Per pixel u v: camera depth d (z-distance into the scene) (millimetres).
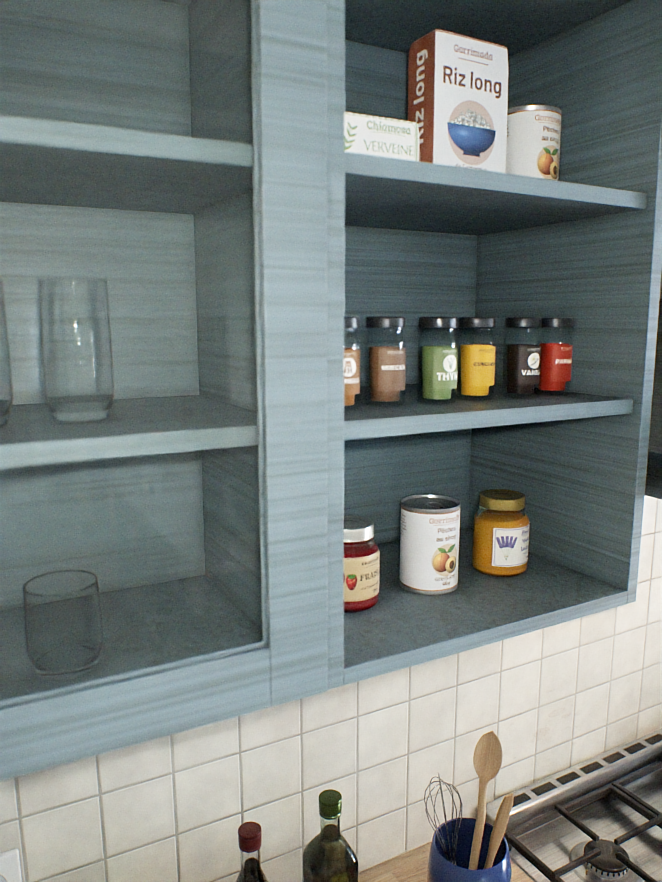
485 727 1254
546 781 1328
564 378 874
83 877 926
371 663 693
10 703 531
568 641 1327
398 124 737
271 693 638
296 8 552
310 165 579
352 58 922
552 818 1277
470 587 886
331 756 1096
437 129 772
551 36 897
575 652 1342
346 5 812
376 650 717
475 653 1213
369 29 880
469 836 1083
